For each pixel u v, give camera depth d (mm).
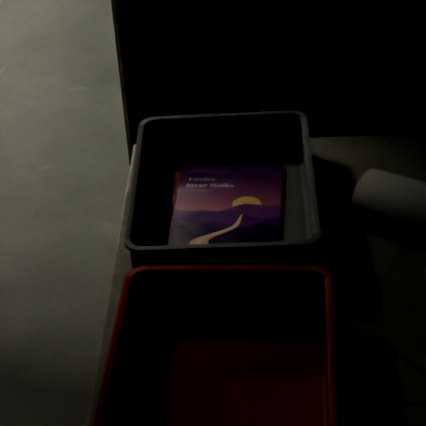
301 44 3514
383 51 3421
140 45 2060
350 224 1605
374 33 3531
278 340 1404
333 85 3269
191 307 1467
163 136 1797
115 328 1360
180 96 2108
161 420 1306
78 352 2712
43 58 4106
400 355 1366
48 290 2930
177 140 1797
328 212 1635
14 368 2685
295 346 1392
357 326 1418
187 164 1777
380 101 3164
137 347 1418
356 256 1540
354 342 1393
